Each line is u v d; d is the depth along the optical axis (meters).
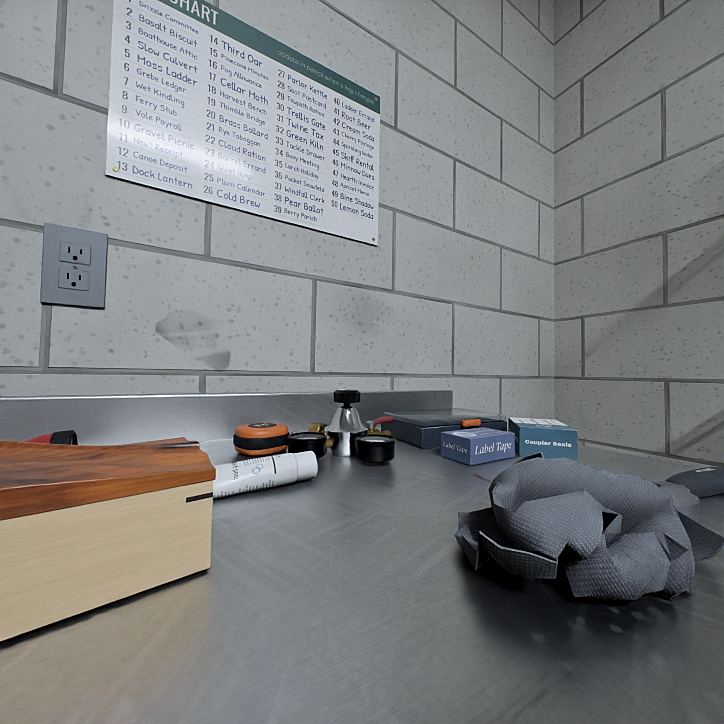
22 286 0.434
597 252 0.992
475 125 0.913
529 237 1.037
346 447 0.438
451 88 0.866
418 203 0.798
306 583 0.176
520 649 0.136
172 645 0.135
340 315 0.681
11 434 0.409
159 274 0.515
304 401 0.611
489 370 0.924
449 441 0.439
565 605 0.163
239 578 0.179
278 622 0.148
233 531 0.231
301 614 0.154
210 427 0.527
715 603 0.166
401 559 0.200
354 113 0.703
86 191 0.470
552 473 0.215
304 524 0.244
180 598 0.163
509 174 0.989
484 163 0.930
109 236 0.483
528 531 0.171
